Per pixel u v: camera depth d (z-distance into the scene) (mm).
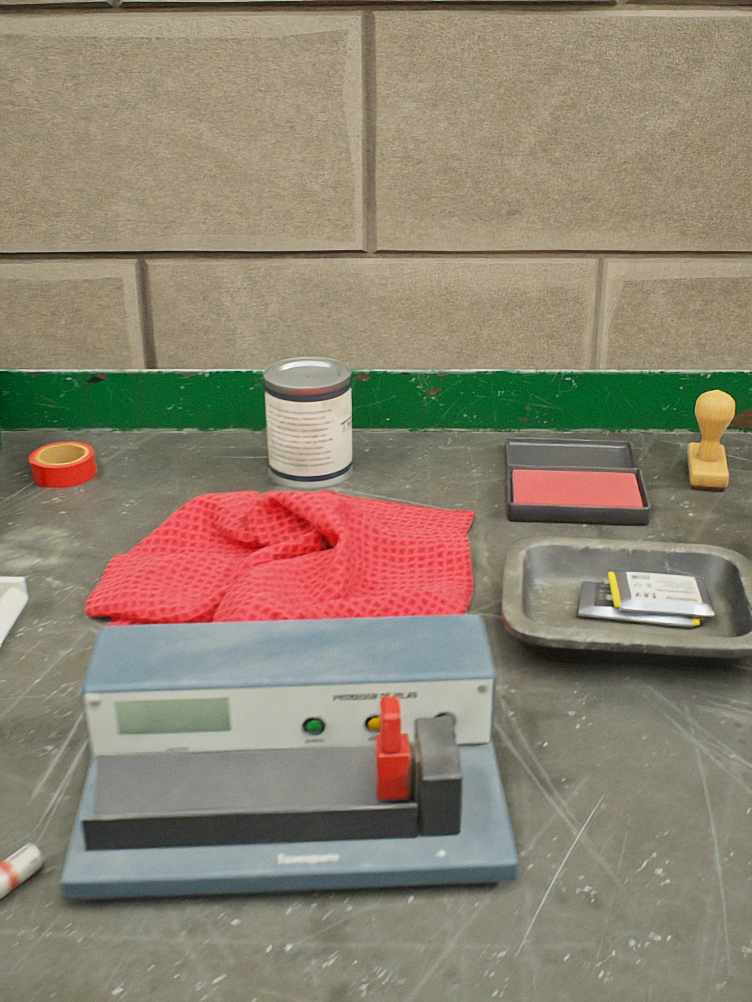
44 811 615
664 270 999
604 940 535
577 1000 506
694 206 970
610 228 980
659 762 647
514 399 1043
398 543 843
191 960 526
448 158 957
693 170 957
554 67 923
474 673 611
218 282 1009
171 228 986
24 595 791
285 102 939
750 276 1000
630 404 1043
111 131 951
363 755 597
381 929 542
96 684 603
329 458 947
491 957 527
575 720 682
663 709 690
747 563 784
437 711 617
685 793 624
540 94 933
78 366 1046
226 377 1038
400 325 1025
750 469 985
